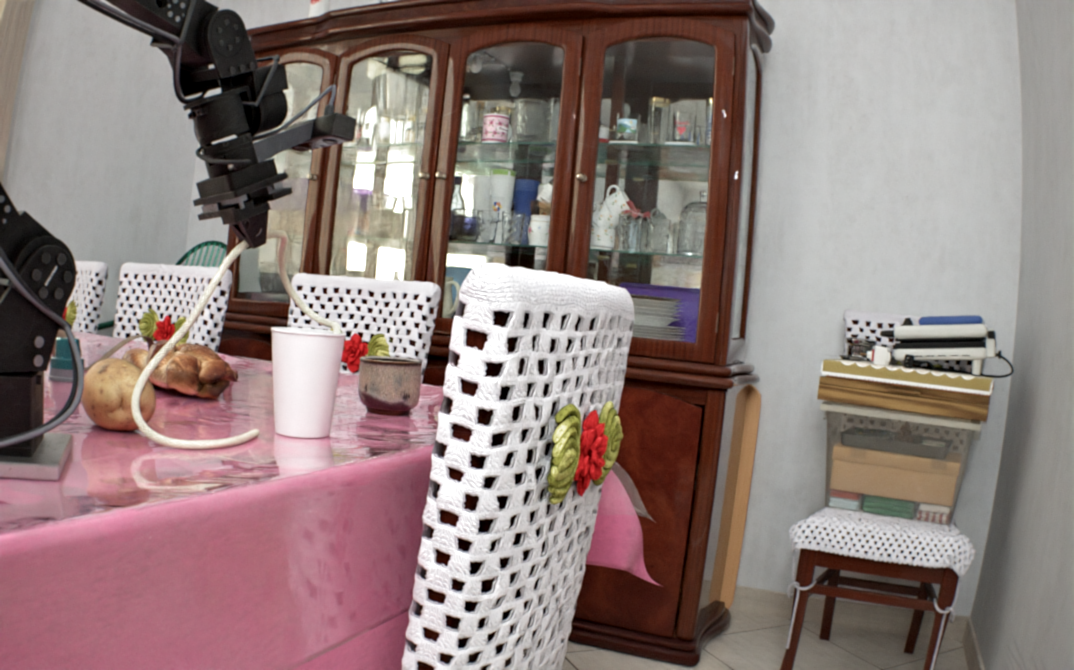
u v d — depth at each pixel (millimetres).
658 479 2198
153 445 764
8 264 547
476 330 693
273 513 614
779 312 2545
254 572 611
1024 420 1951
